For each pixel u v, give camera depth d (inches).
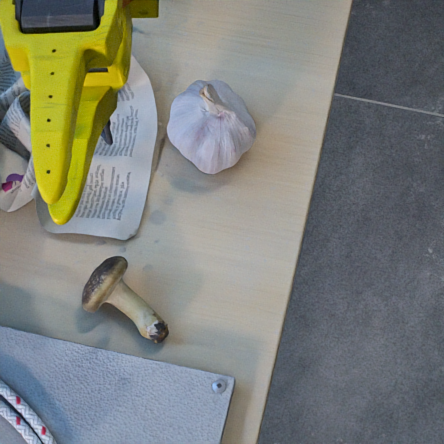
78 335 26.70
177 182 28.50
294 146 28.93
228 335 26.66
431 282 61.31
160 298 27.10
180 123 27.49
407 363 59.25
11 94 27.98
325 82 29.79
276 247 27.67
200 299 27.08
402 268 61.71
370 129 65.67
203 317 26.87
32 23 17.16
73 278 27.36
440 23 69.08
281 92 29.66
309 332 60.12
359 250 62.22
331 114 66.15
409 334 59.98
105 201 28.19
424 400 58.32
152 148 28.64
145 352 26.49
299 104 29.49
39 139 16.48
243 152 28.18
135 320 26.35
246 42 30.39
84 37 16.99
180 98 27.76
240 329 26.73
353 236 62.61
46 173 16.47
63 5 17.19
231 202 28.23
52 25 17.16
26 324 26.83
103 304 27.05
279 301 27.03
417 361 59.29
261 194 28.32
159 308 26.99
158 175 28.59
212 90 26.46
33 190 26.85
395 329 60.12
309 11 30.84
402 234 62.63
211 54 30.23
